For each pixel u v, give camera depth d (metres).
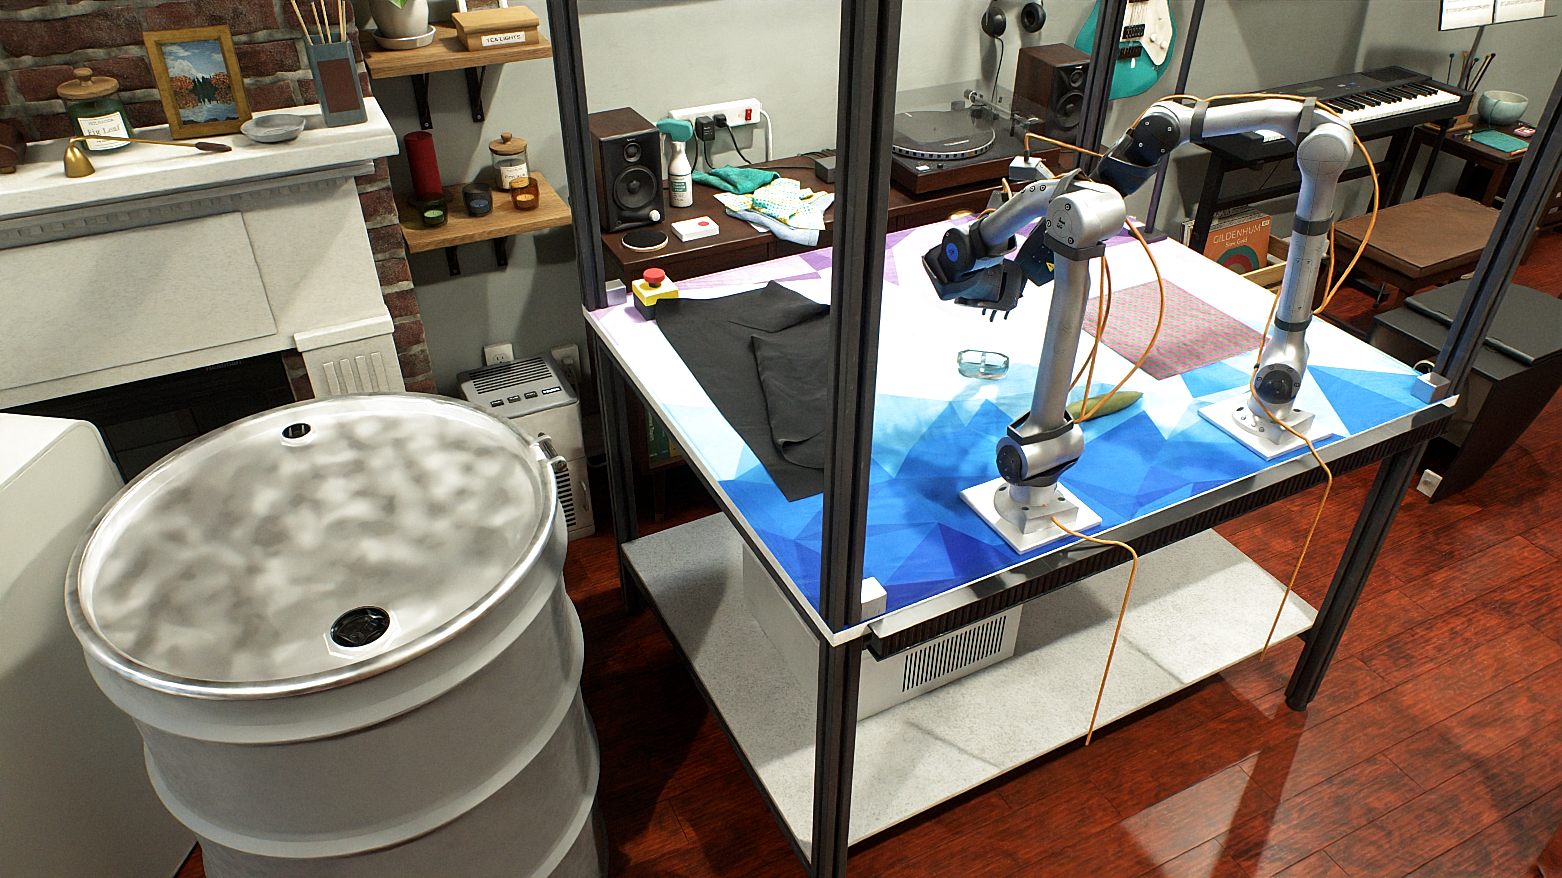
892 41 0.949
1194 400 1.810
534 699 1.515
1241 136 3.077
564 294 2.758
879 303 1.106
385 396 1.712
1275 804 2.115
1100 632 2.170
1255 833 2.062
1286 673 2.391
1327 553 2.716
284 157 1.725
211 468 1.597
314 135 1.777
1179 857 2.020
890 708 2.008
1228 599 2.248
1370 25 3.551
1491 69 3.963
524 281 2.688
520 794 1.557
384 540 1.468
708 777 2.159
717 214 2.494
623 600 2.521
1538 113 4.246
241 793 1.349
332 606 1.365
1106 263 1.316
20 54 1.683
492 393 2.530
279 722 1.261
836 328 1.130
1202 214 3.342
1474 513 2.853
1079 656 2.117
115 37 1.727
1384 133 3.509
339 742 1.305
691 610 2.214
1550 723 2.282
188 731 1.266
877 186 1.026
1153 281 2.159
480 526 1.493
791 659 2.062
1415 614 2.543
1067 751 2.216
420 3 2.082
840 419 1.179
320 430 1.678
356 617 1.353
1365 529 2.026
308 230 1.968
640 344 1.950
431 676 1.318
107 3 1.699
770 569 1.545
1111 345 1.954
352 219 1.993
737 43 2.602
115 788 1.789
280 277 1.991
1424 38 3.706
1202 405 1.798
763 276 2.169
